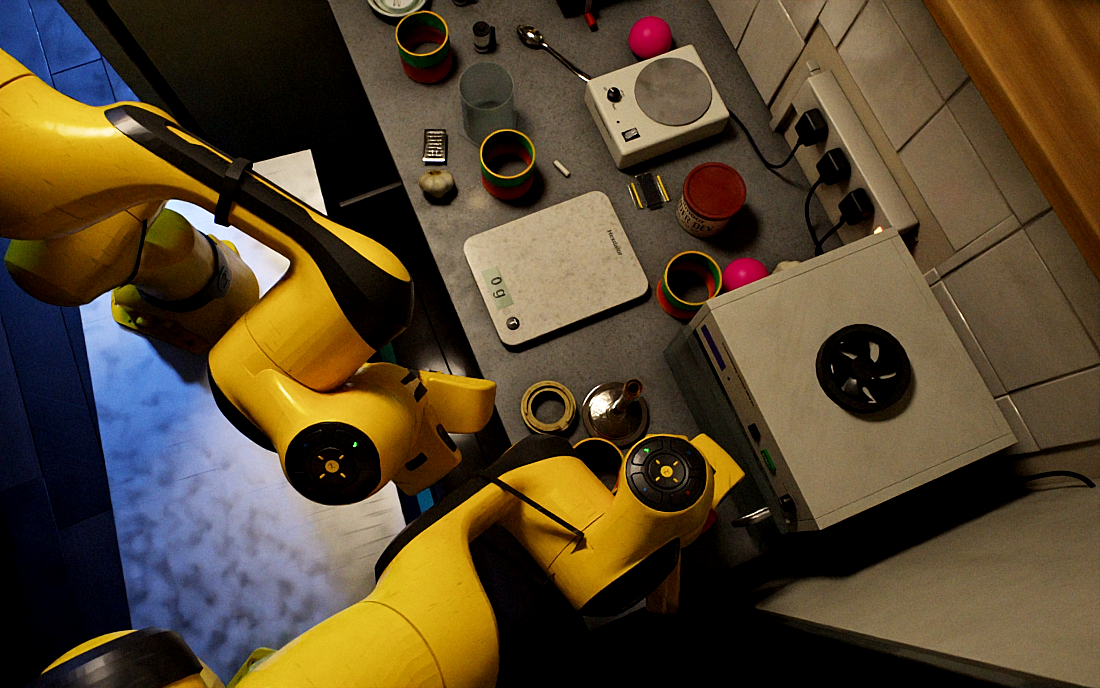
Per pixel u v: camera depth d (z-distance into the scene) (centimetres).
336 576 110.5
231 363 59.3
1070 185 47.6
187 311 108.6
